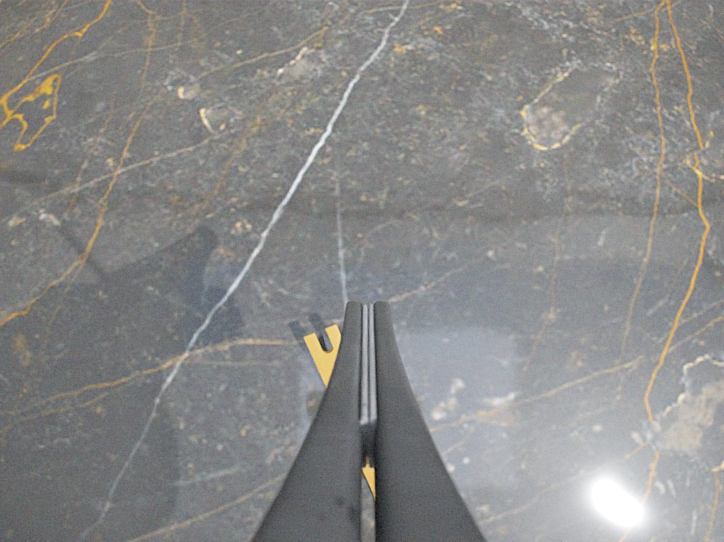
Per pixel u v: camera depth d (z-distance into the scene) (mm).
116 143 299
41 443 265
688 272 283
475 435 266
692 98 305
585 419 267
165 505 259
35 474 262
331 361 260
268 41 312
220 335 277
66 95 306
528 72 308
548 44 312
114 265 285
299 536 52
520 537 256
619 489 260
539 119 301
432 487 58
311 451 63
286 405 270
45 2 321
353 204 291
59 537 255
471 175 294
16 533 255
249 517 258
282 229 288
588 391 270
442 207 290
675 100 305
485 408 269
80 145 299
